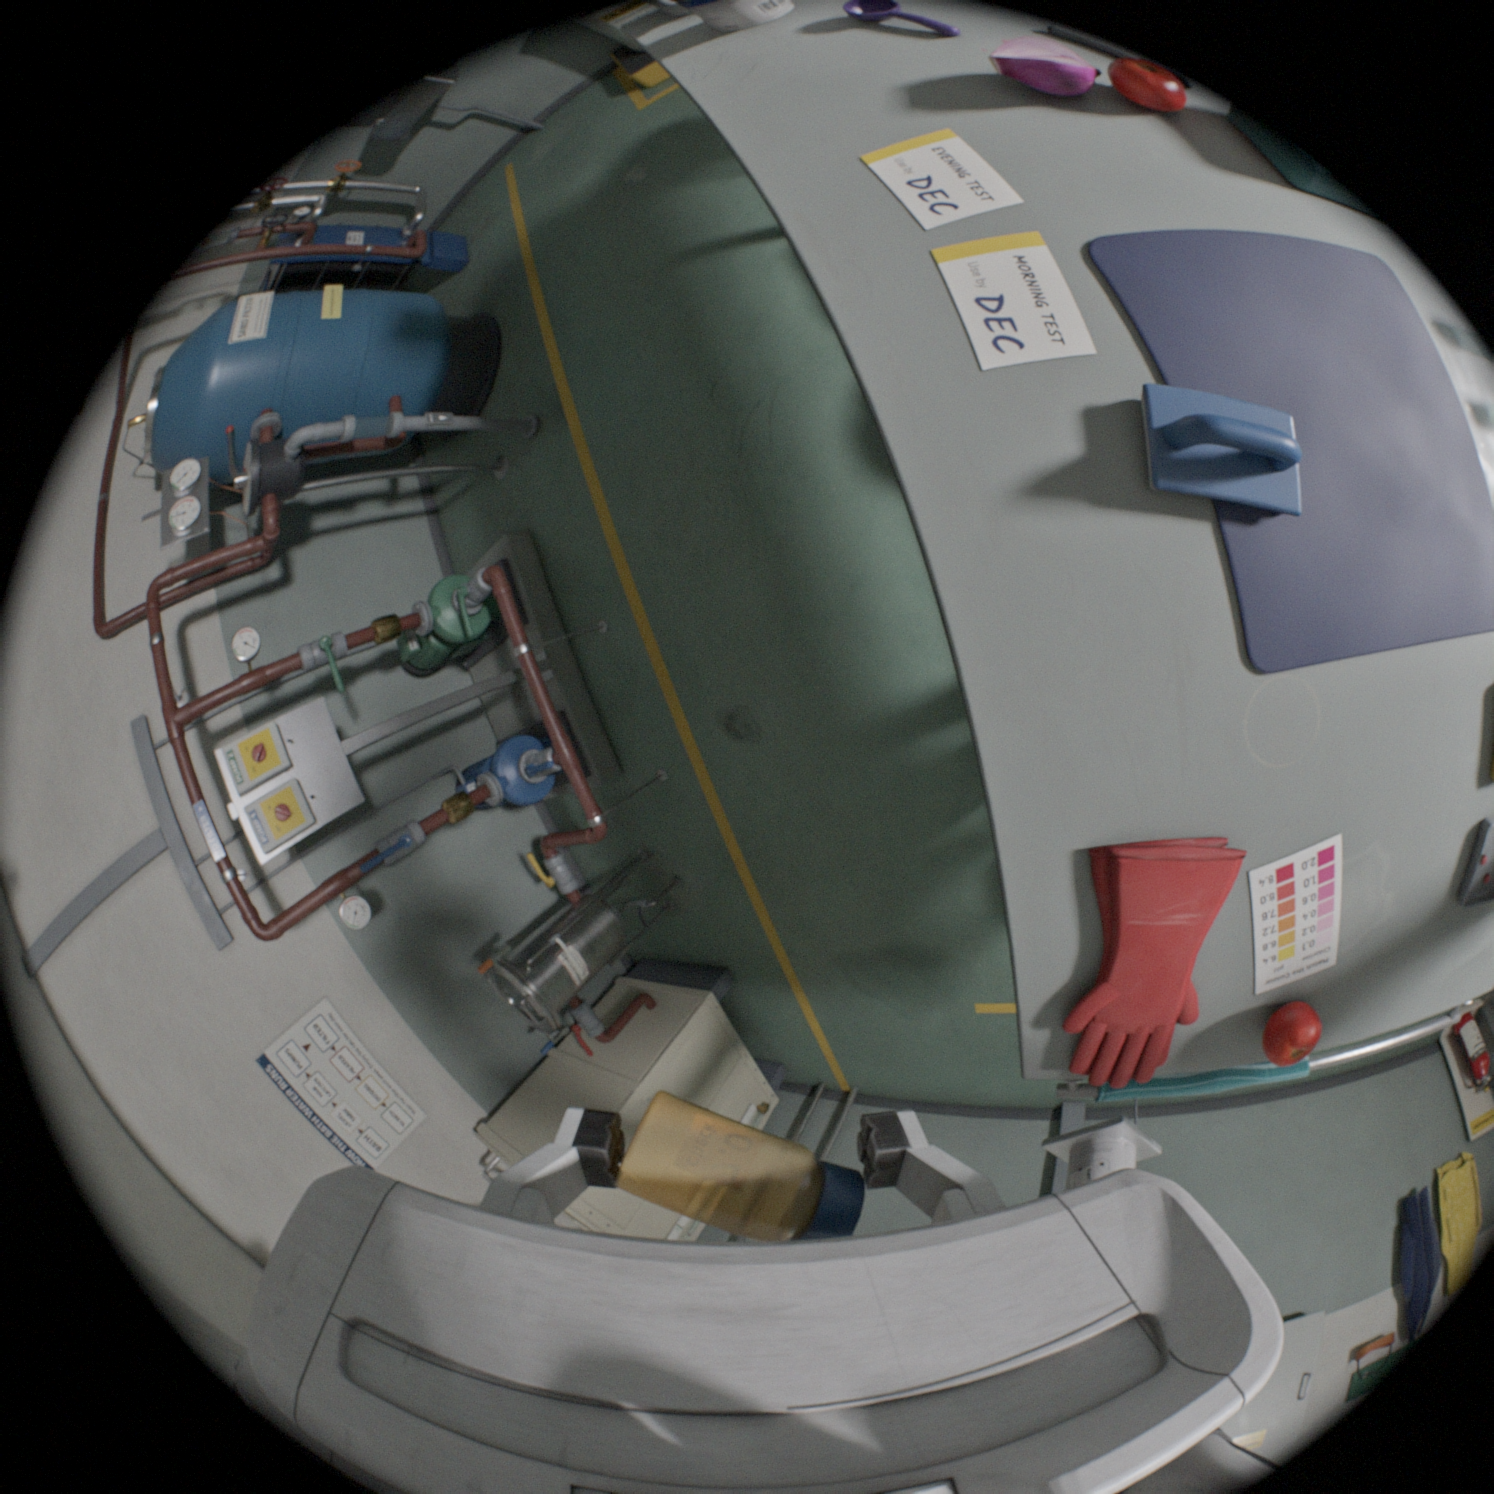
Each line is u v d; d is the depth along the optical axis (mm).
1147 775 289
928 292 195
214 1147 488
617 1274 57
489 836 1845
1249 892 282
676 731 1593
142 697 539
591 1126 105
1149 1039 359
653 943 2250
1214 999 329
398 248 529
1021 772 329
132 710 502
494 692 1742
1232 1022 329
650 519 1273
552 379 1136
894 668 1212
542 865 2061
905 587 1105
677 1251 66
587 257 852
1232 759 255
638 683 1567
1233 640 224
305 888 1125
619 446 1190
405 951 1436
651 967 2251
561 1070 1679
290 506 981
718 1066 1882
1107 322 163
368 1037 1216
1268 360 119
